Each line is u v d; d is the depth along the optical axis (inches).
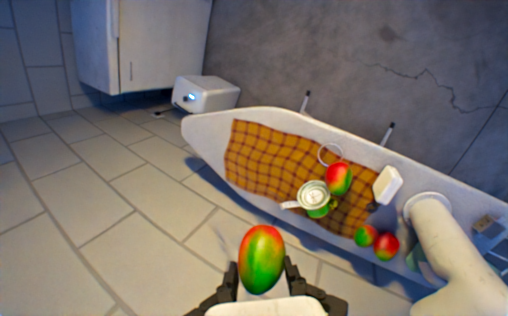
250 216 28.67
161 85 47.97
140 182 28.93
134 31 34.46
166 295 16.03
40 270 13.90
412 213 16.10
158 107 61.27
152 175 31.22
